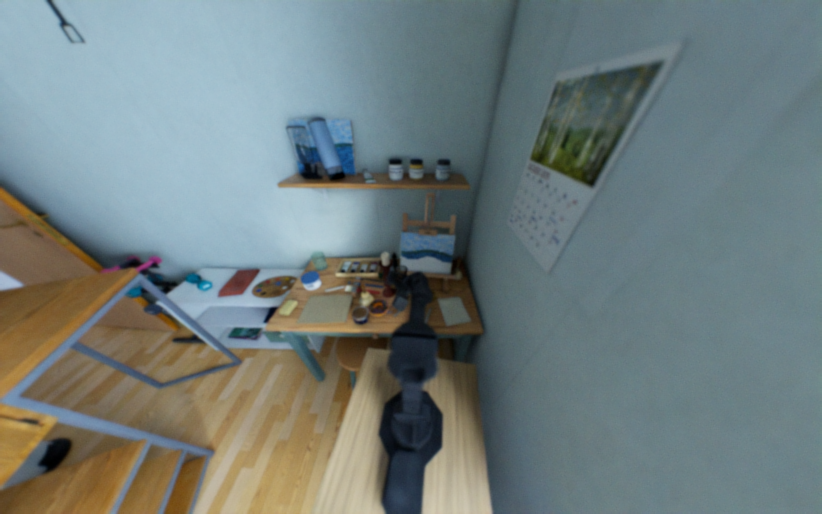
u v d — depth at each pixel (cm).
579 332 42.0
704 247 24.1
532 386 58.2
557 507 47.6
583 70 41.4
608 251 36.0
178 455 95.1
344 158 97.3
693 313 25.0
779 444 19.0
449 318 99.4
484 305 98.4
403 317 100.7
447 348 163.5
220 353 159.6
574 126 43.5
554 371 49.3
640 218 31.0
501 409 78.1
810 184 17.7
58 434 119.7
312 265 133.9
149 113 91.8
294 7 71.4
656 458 28.5
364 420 65.8
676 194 26.8
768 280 19.7
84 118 93.5
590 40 40.4
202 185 112.3
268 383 142.3
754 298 20.5
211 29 75.1
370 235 131.0
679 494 26.0
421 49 77.3
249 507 98.0
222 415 127.3
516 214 67.8
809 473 17.6
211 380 143.7
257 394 136.8
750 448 20.6
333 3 70.7
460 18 72.3
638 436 30.8
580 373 41.6
